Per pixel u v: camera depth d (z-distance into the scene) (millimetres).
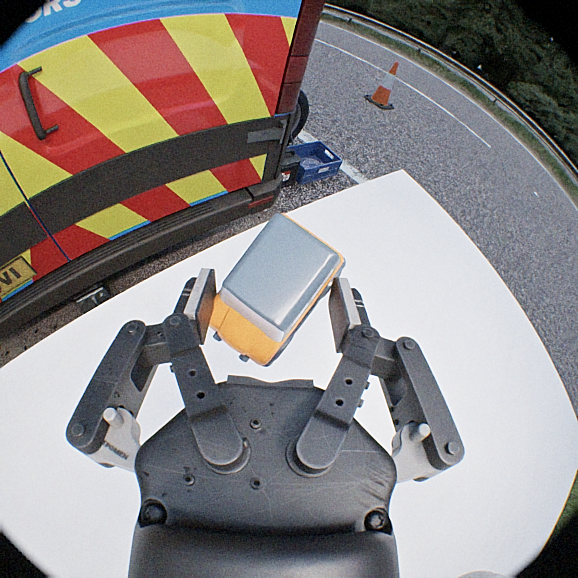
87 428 65
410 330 505
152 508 52
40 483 239
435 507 342
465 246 676
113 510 262
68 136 483
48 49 263
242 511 56
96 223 774
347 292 133
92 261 854
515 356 536
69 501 244
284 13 499
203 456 60
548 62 8374
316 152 2159
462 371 485
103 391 77
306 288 126
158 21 375
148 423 342
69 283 814
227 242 514
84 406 71
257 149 953
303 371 429
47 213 591
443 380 467
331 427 70
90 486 270
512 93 13059
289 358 435
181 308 120
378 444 75
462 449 69
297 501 59
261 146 950
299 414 82
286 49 624
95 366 359
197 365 86
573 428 465
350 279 531
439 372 474
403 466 73
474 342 526
